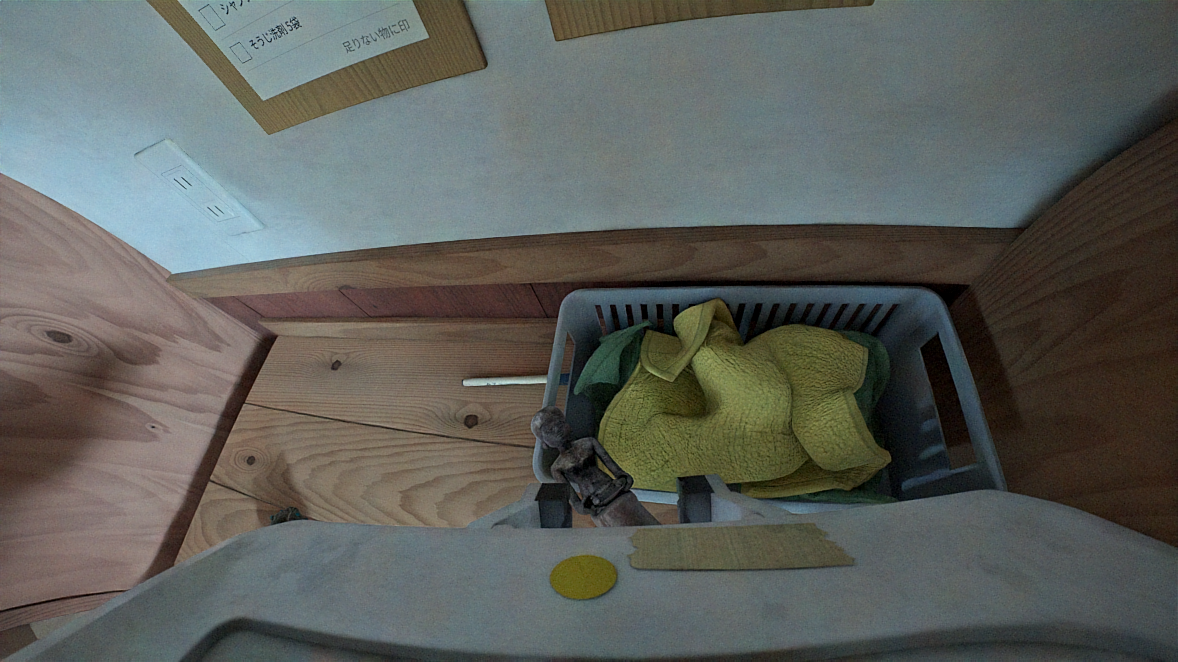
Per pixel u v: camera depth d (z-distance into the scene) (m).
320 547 0.080
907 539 0.061
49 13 0.194
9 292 0.351
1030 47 0.139
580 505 0.130
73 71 0.225
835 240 0.250
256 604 0.059
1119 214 0.153
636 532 0.078
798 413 0.252
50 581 0.380
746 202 0.258
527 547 0.077
